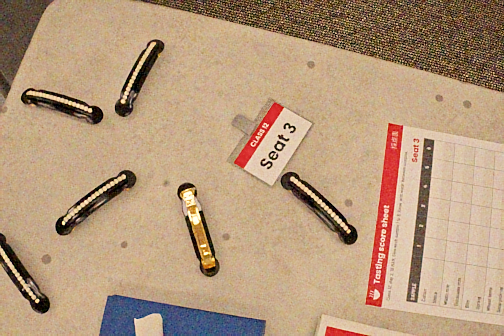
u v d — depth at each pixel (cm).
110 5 88.0
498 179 80.7
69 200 79.5
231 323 72.8
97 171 80.7
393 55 169.4
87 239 78.1
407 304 75.9
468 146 82.1
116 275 76.8
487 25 172.8
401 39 170.9
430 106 83.8
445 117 83.3
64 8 87.9
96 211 79.2
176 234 78.4
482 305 75.8
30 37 150.0
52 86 84.2
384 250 77.9
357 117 83.2
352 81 84.7
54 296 75.9
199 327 72.6
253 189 80.2
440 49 170.2
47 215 78.9
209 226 78.7
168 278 76.8
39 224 78.6
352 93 84.2
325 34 171.0
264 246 78.0
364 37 170.9
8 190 79.8
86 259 77.3
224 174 80.7
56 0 88.4
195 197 77.9
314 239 78.3
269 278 76.9
